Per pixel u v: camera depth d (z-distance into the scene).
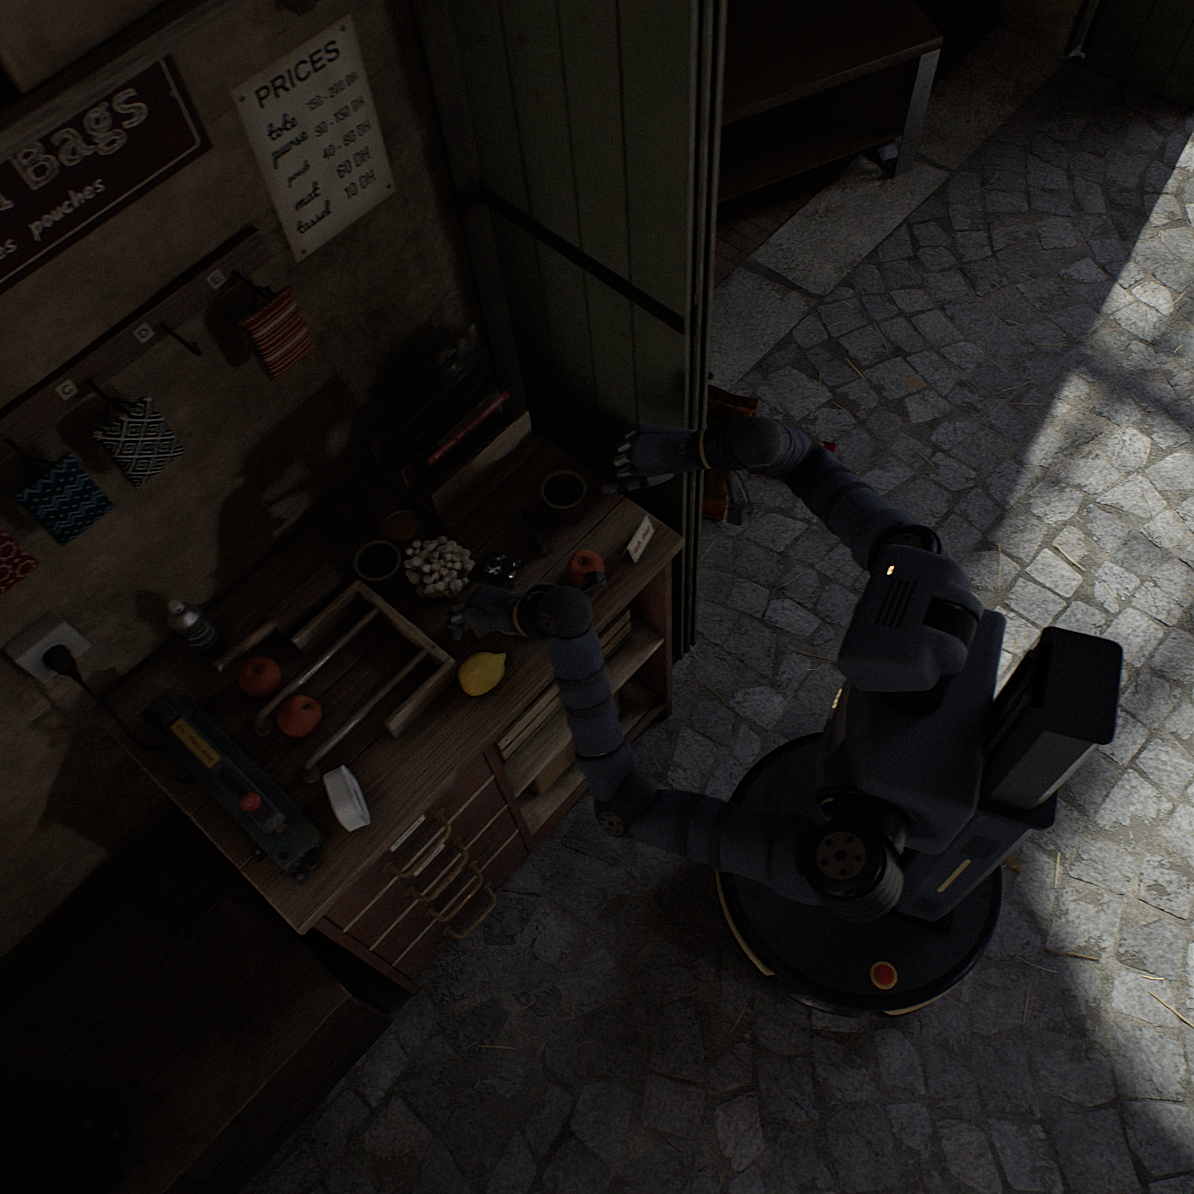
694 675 2.574
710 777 2.453
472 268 1.829
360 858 1.604
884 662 1.199
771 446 1.487
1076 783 2.392
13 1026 1.897
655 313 1.582
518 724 1.965
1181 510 2.691
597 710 1.462
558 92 1.394
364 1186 2.118
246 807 1.481
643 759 2.481
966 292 3.065
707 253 1.480
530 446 1.929
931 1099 2.122
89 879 2.062
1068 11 3.392
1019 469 2.779
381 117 1.506
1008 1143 2.078
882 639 1.214
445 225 1.728
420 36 1.462
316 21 1.342
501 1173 2.112
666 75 1.230
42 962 2.101
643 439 1.554
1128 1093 2.105
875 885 1.311
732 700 2.536
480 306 1.909
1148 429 2.810
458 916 2.175
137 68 0.990
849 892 1.313
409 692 1.725
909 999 1.966
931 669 1.194
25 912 1.966
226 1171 1.978
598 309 1.698
